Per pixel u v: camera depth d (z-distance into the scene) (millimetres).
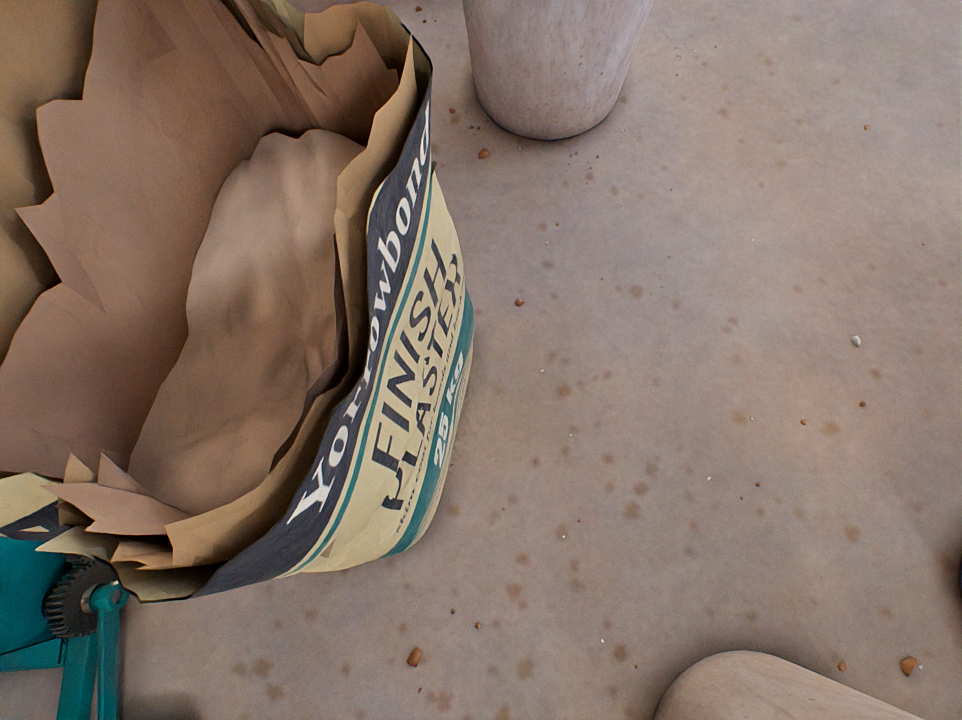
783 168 761
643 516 617
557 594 594
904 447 632
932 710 547
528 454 644
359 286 236
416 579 604
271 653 585
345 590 603
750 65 822
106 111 216
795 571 593
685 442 642
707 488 625
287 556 212
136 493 210
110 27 203
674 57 832
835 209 737
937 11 843
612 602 590
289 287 324
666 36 846
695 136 783
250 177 317
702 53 833
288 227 311
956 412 643
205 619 598
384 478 298
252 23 230
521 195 761
